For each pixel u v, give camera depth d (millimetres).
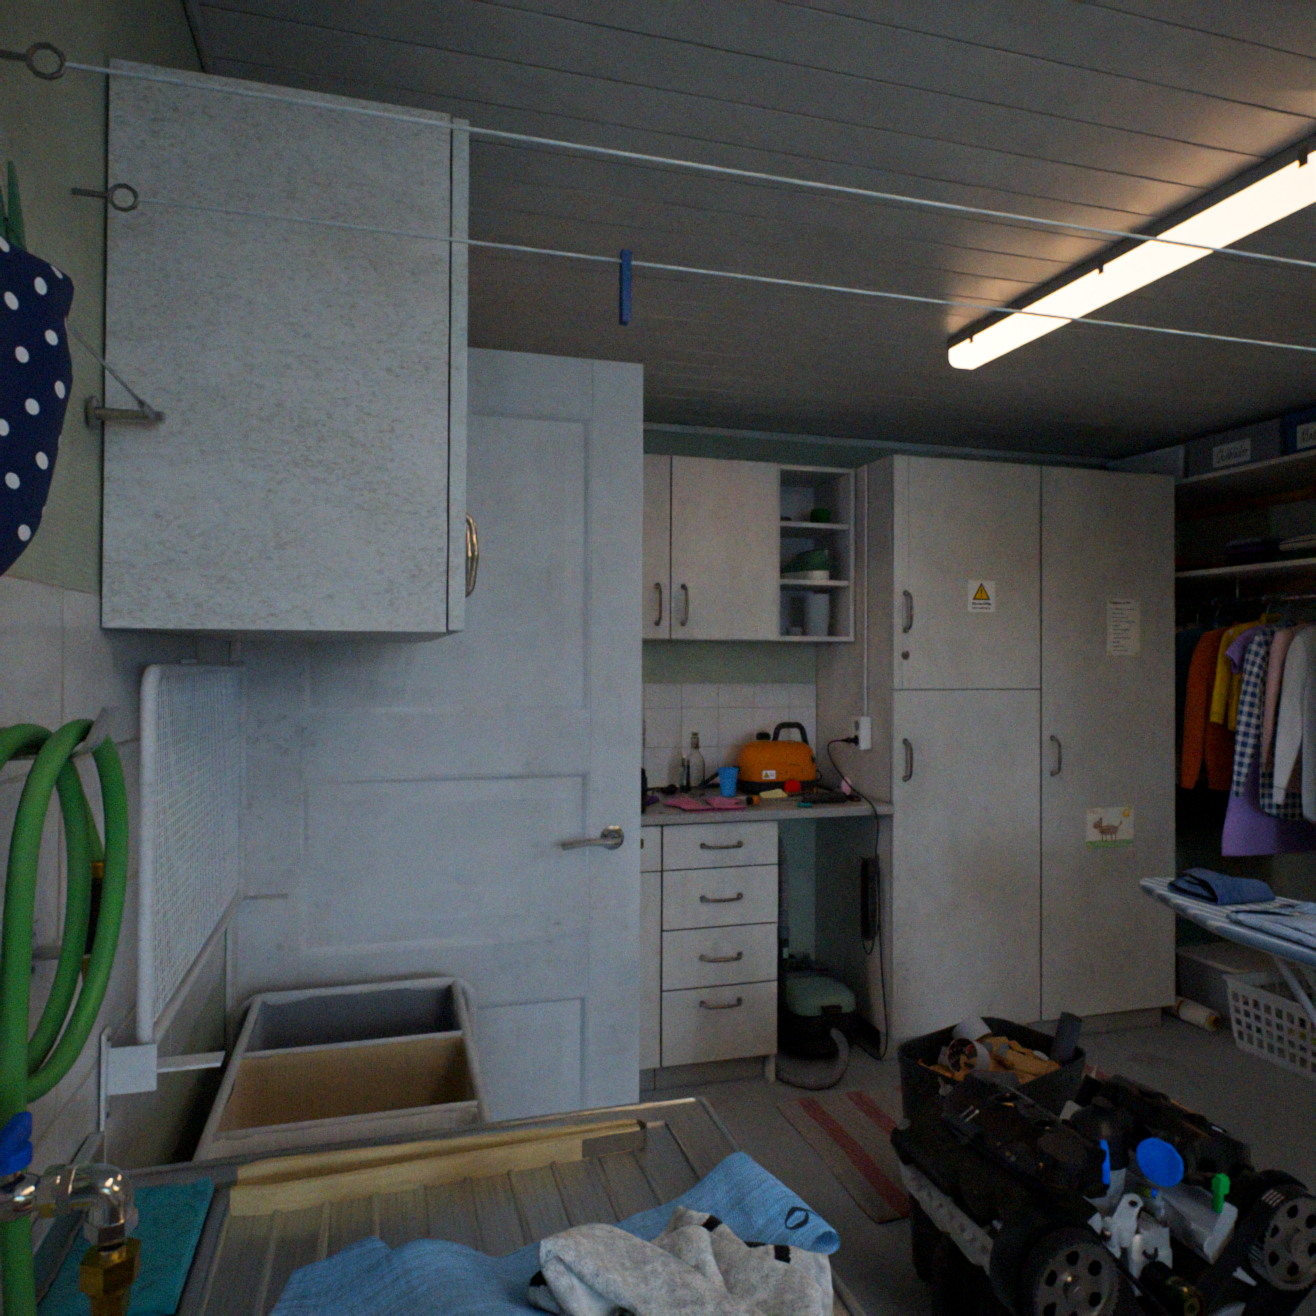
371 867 1837
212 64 1409
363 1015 1698
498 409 1913
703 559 3305
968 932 3301
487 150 1689
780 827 3756
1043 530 3408
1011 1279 1335
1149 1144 1484
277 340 967
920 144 1662
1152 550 3544
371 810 1838
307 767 1802
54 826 800
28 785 551
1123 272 2038
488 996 1893
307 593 972
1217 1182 1437
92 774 903
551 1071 1932
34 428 536
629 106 1552
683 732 3636
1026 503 3389
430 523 1008
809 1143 2711
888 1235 2285
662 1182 898
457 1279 702
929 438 3864
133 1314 698
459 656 1889
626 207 1900
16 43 705
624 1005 1971
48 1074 590
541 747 1929
